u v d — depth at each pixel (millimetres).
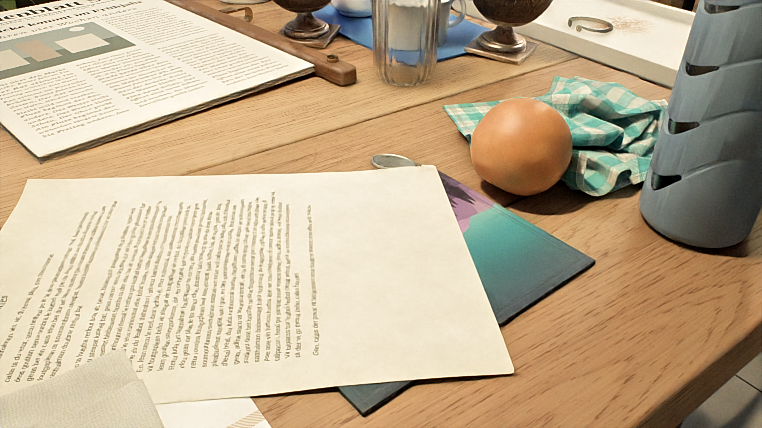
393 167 490
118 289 363
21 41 679
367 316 347
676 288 380
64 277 372
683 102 381
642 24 890
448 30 770
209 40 689
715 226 397
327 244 401
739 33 340
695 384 329
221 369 315
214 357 322
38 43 675
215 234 411
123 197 446
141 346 327
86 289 363
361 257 391
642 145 507
